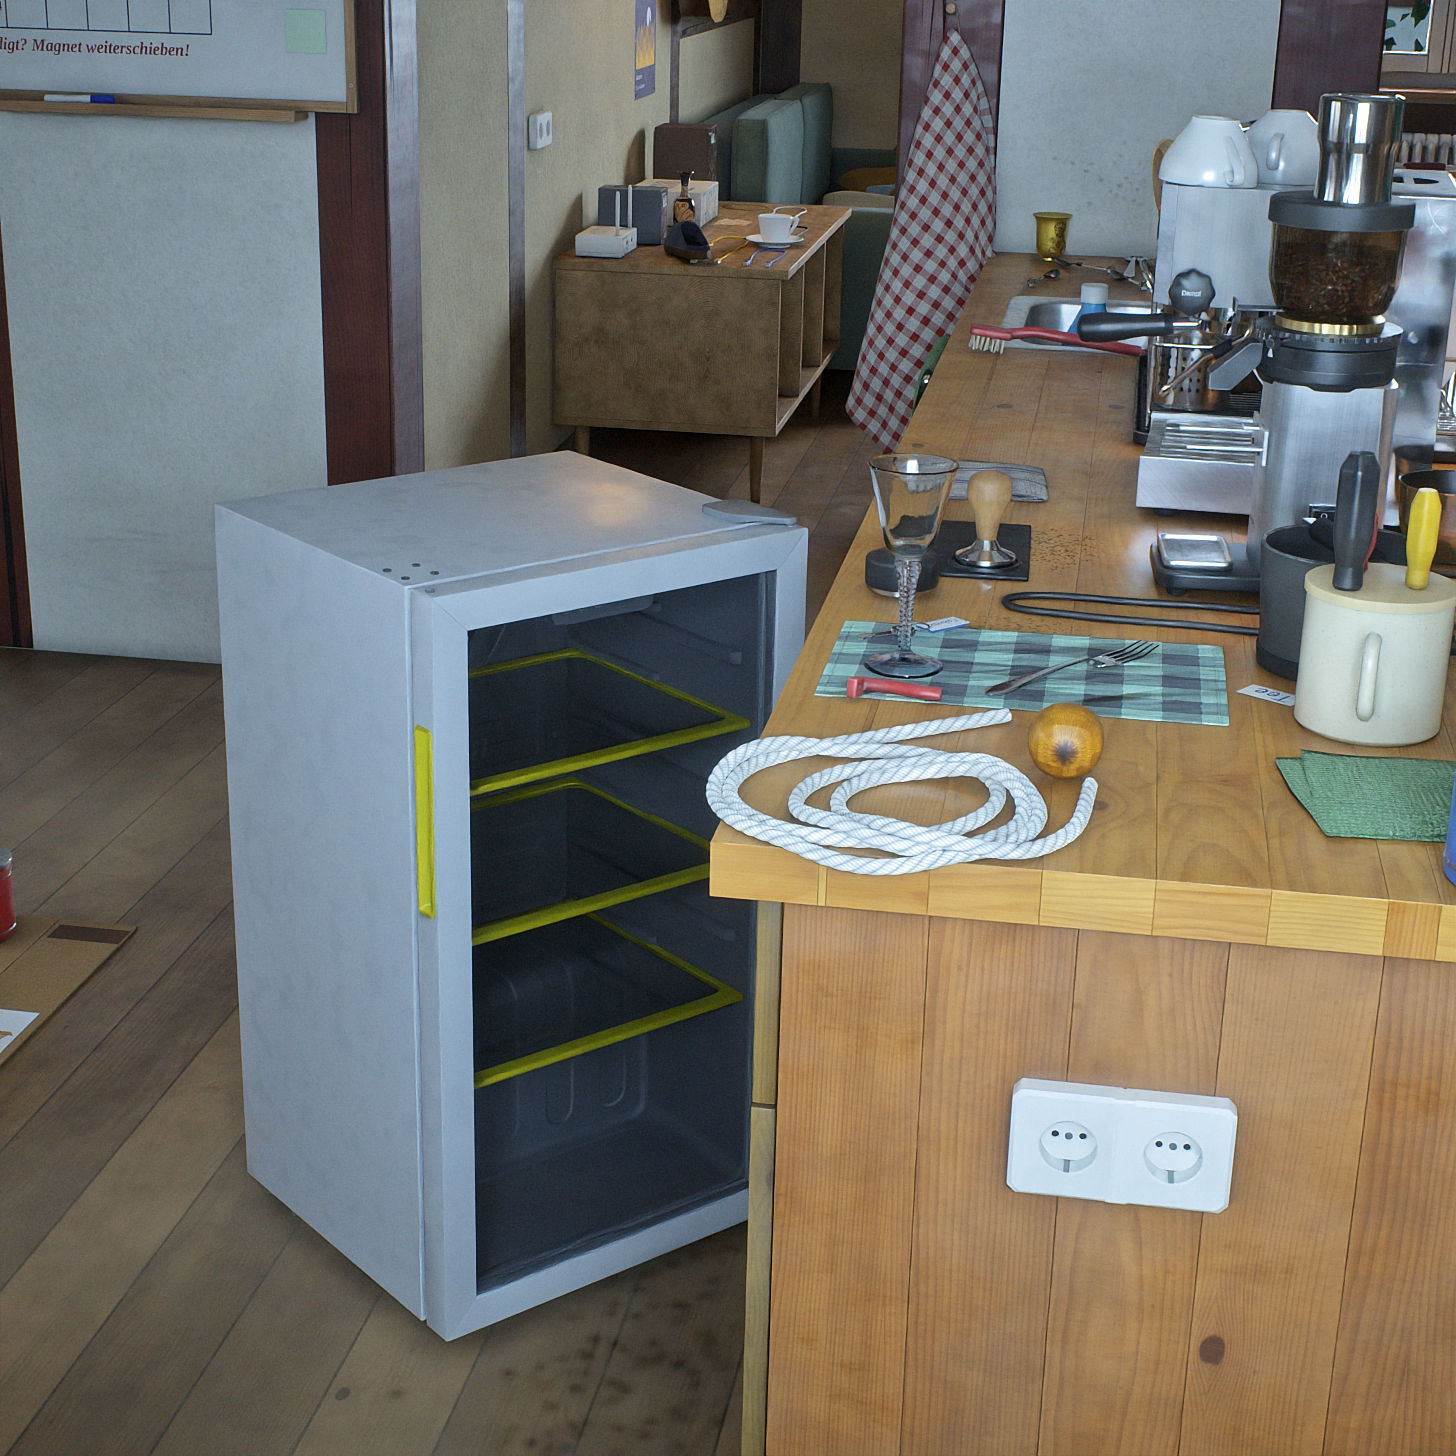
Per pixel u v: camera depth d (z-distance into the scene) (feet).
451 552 8.073
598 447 21.920
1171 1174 5.377
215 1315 8.696
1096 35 13.644
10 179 15.042
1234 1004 5.243
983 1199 5.508
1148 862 5.233
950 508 8.203
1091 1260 5.511
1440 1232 5.337
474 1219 8.398
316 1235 9.224
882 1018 5.402
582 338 19.796
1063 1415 5.660
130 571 15.784
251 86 14.543
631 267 19.531
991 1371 5.654
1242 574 7.187
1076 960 5.275
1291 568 6.371
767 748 5.717
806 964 5.390
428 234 16.124
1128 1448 5.659
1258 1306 5.476
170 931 11.849
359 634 7.971
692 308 19.555
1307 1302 5.451
